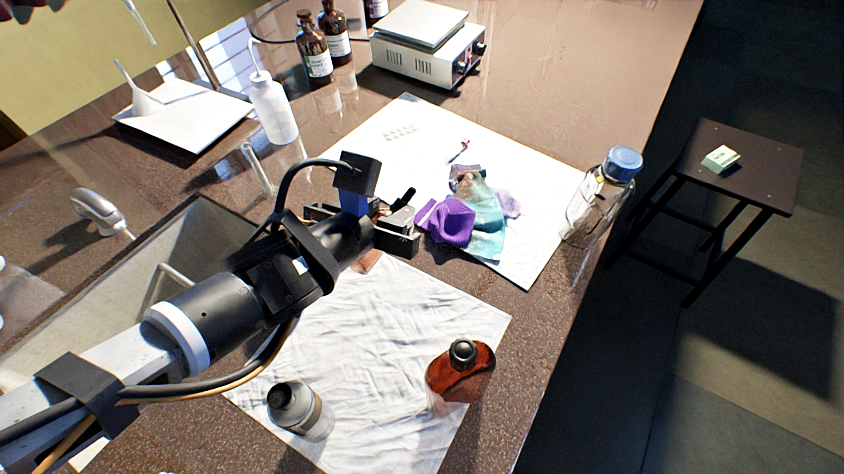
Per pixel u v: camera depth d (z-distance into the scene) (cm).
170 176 88.8
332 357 63.2
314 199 83.7
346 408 58.6
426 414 57.7
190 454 55.5
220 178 88.1
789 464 129.4
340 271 38.8
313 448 55.5
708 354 151.5
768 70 264.0
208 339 26.0
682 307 163.3
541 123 97.1
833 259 175.5
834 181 203.2
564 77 108.7
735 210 154.2
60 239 78.8
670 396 142.7
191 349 25.1
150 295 87.3
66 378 21.2
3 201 85.4
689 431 135.8
